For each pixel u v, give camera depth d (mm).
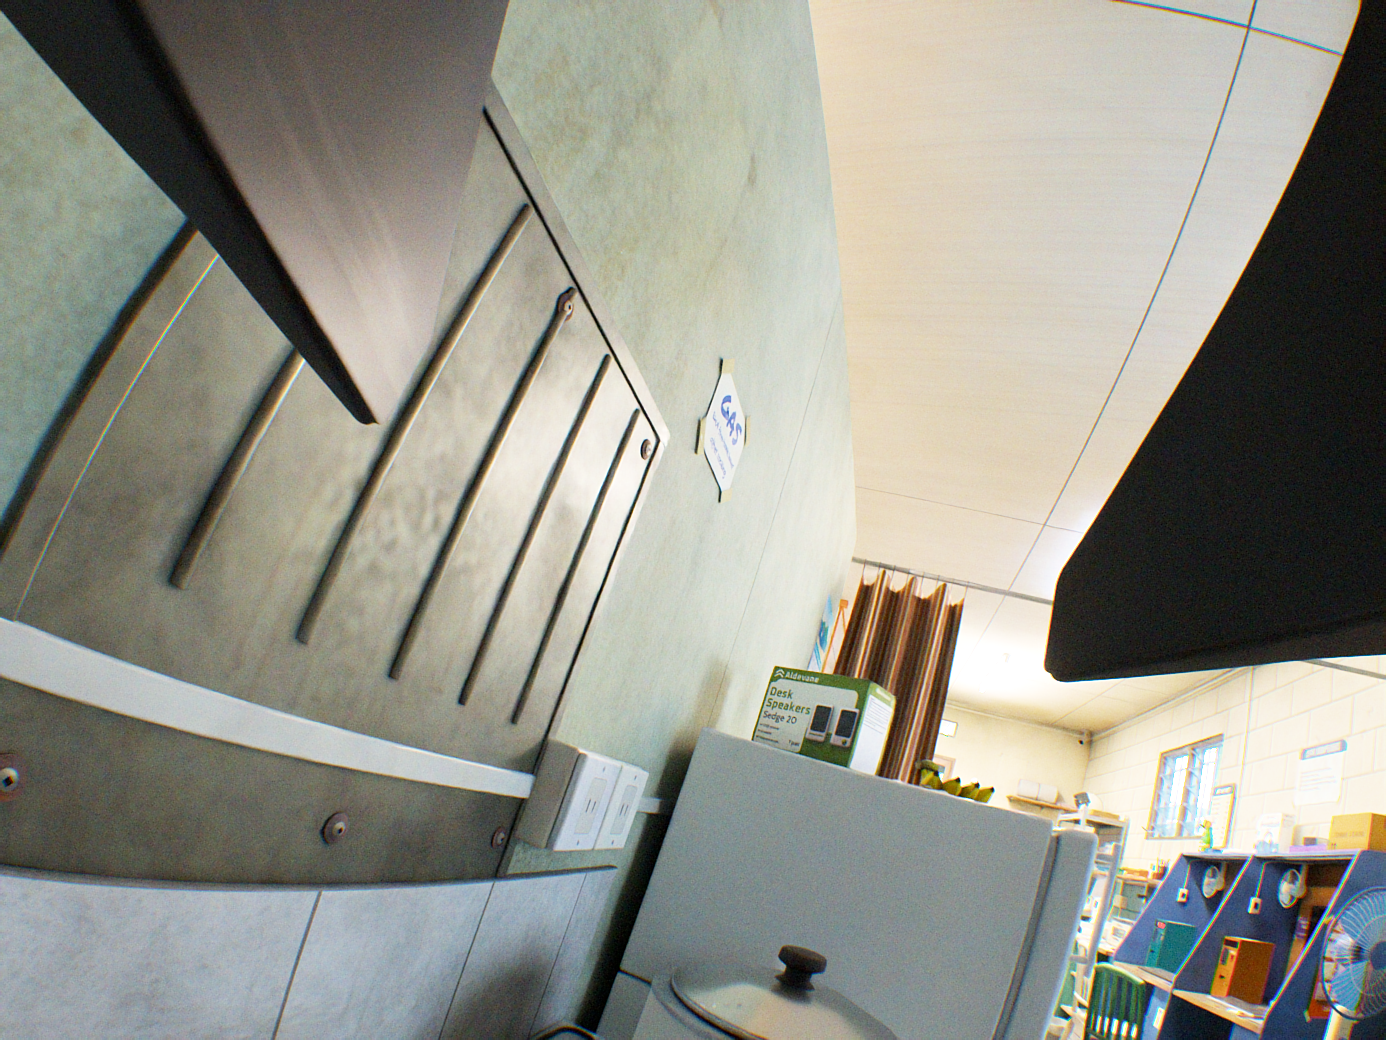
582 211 447
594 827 577
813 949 740
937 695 2238
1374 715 2119
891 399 2624
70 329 175
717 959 760
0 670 162
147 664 221
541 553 486
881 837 777
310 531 291
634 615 683
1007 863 725
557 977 653
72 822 192
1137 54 1095
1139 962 2948
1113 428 2256
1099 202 1481
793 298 998
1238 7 888
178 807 239
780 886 781
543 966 614
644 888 917
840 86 1473
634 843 833
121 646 209
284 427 266
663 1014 475
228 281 224
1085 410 2234
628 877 839
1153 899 3069
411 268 56
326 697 317
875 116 1519
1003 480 2858
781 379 1023
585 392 496
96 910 196
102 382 185
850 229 1905
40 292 161
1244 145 1147
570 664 562
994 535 3348
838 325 1363
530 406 436
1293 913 2201
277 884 296
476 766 451
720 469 830
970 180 1590
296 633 293
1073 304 1829
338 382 54
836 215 1873
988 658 5276
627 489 596
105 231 177
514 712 492
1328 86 911
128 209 182
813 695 965
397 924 387
